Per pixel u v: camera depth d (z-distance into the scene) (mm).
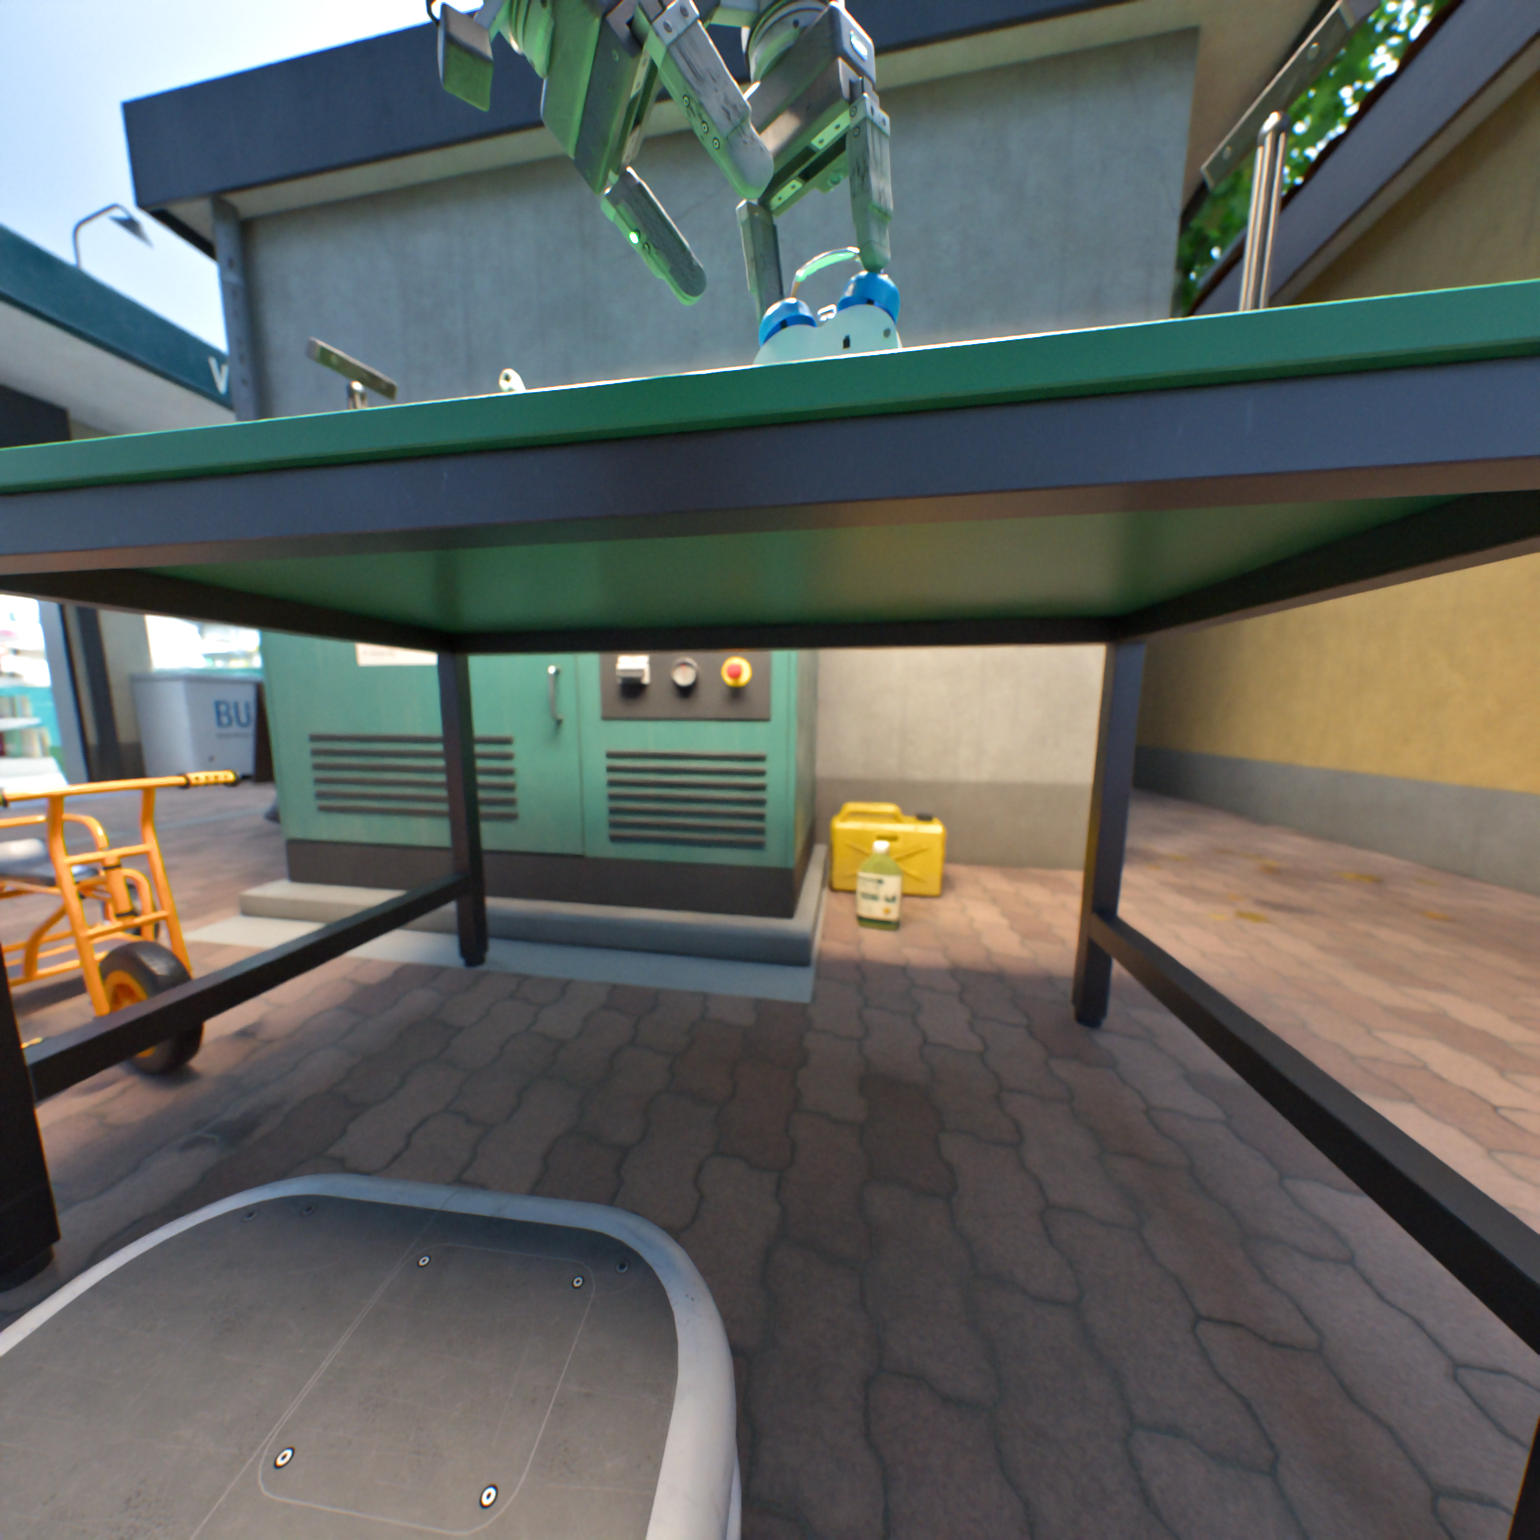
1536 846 1714
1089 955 976
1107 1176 676
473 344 2124
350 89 1897
